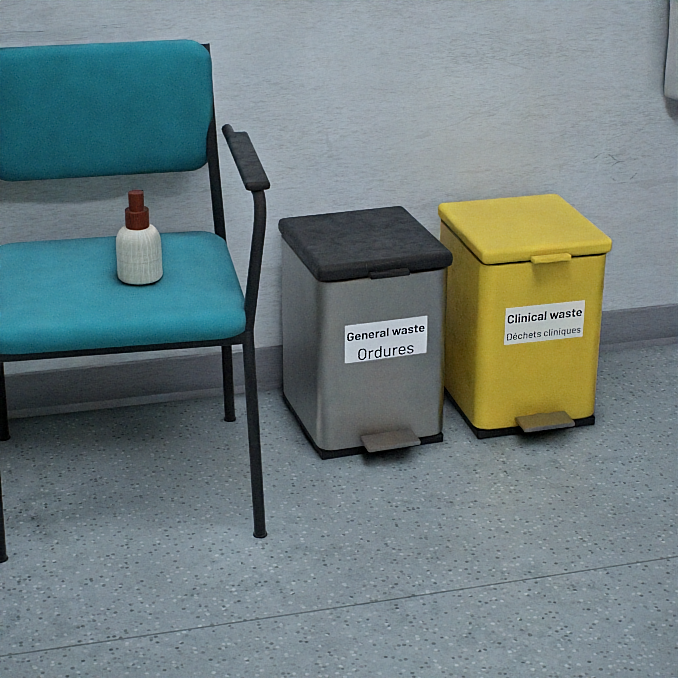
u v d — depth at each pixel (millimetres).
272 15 3031
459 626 2542
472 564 2715
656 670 2431
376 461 3060
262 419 3226
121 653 2470
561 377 3131
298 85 3103
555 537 2798
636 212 3424
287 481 2986
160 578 2671
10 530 2815
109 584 2653
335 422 3031
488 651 2478
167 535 2802
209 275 2754
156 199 3123
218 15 3003
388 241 3010
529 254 2993
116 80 2836
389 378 3029
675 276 3519
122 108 2868
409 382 3047
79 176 2943
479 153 3267
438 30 3132
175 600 2609
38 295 2659
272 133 3130
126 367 3253
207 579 2669
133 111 2875
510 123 3258
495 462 3058
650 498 2928
